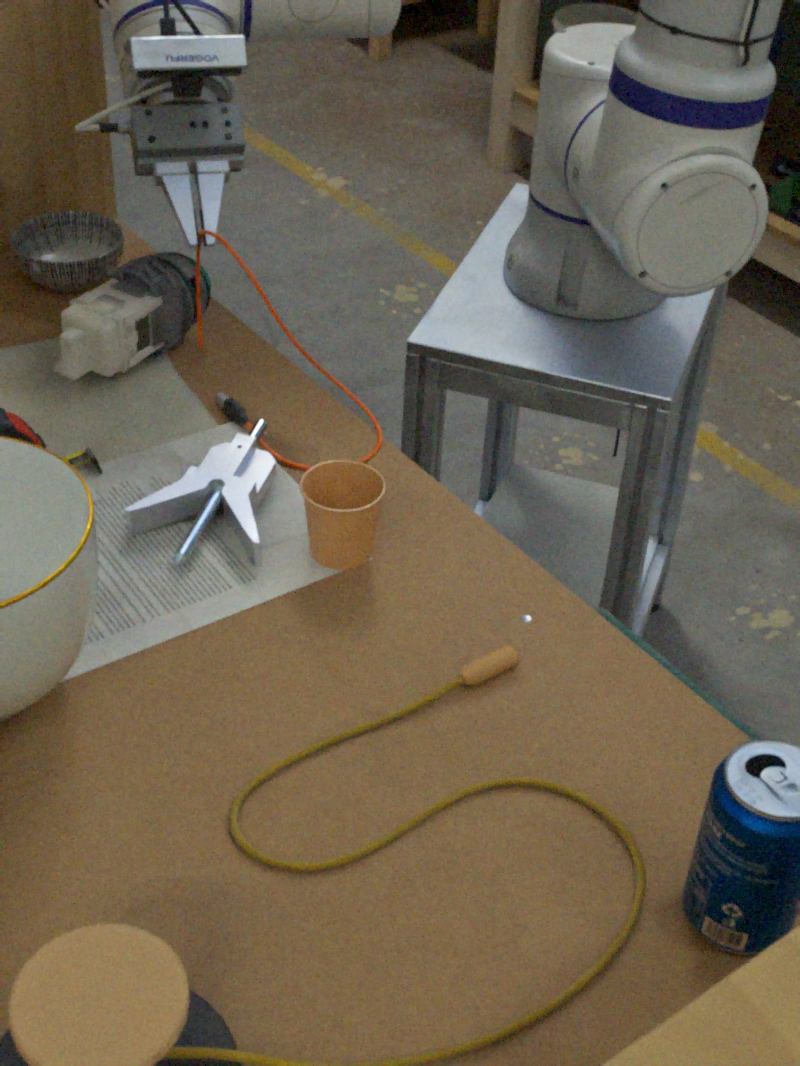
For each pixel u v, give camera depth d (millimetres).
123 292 1237
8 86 1346
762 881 776
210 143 1197
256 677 983
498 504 2050
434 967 811
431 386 1654
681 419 2048
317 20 1264
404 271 3087
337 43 4103
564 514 2039
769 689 2145
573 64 1541
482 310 1688
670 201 1410
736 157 1407
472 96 3846
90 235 1416
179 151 1196
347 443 1200
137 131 1187
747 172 1412
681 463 2082
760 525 2453
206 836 876
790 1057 598
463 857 872
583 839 886
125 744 930
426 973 808
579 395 1597
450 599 1054
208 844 871
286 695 971
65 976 695
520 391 1620
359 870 861
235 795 901
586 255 1652
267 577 1063
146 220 3217
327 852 870
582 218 1627
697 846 809
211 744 934
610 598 1746
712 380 2803
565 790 910
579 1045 777
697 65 1361
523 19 3263
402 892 850
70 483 932
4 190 1400
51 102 1381
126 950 708
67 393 1239
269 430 1210
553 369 1595
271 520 1115
